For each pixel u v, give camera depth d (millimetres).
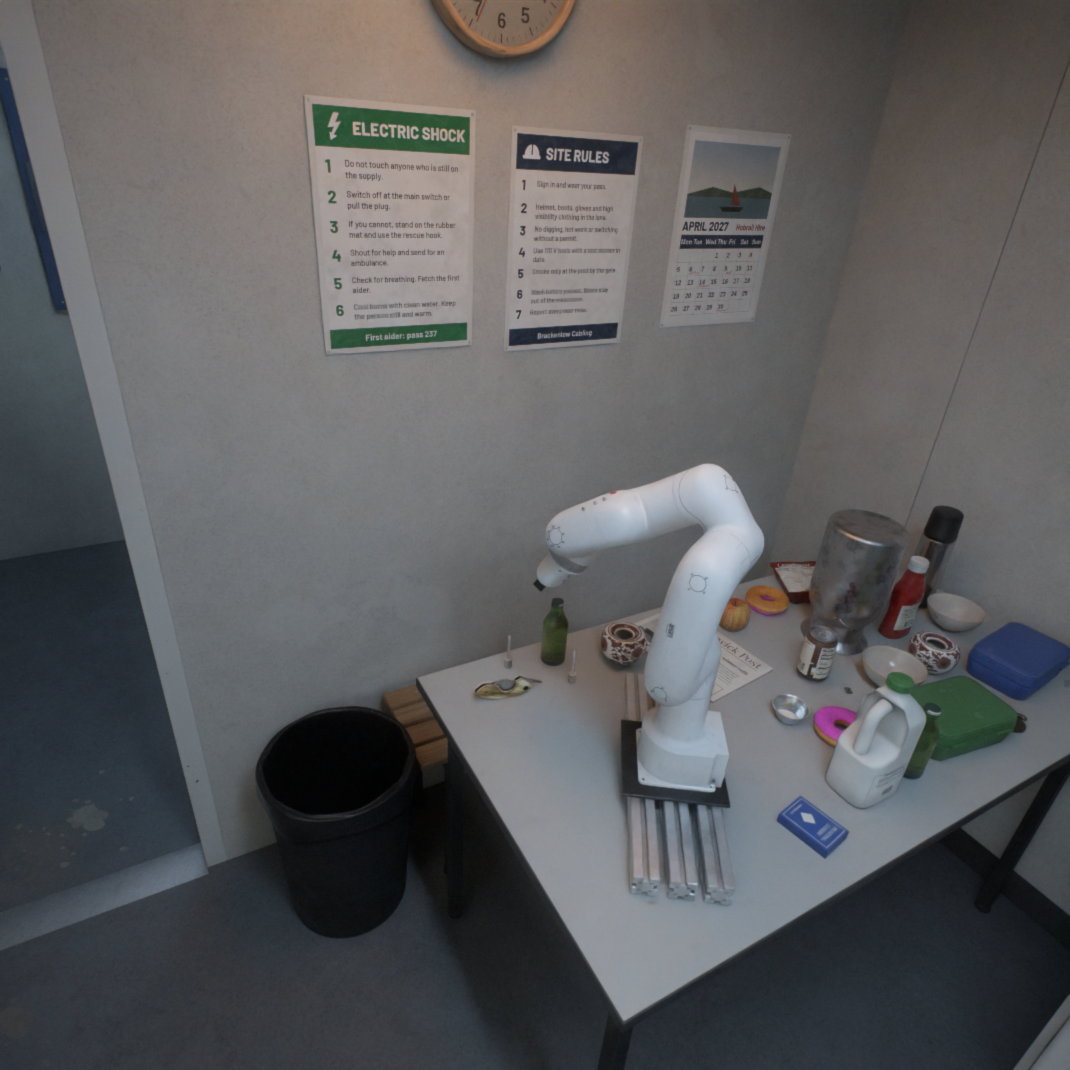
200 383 1335
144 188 1162
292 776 1751
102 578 3033
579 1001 1635
